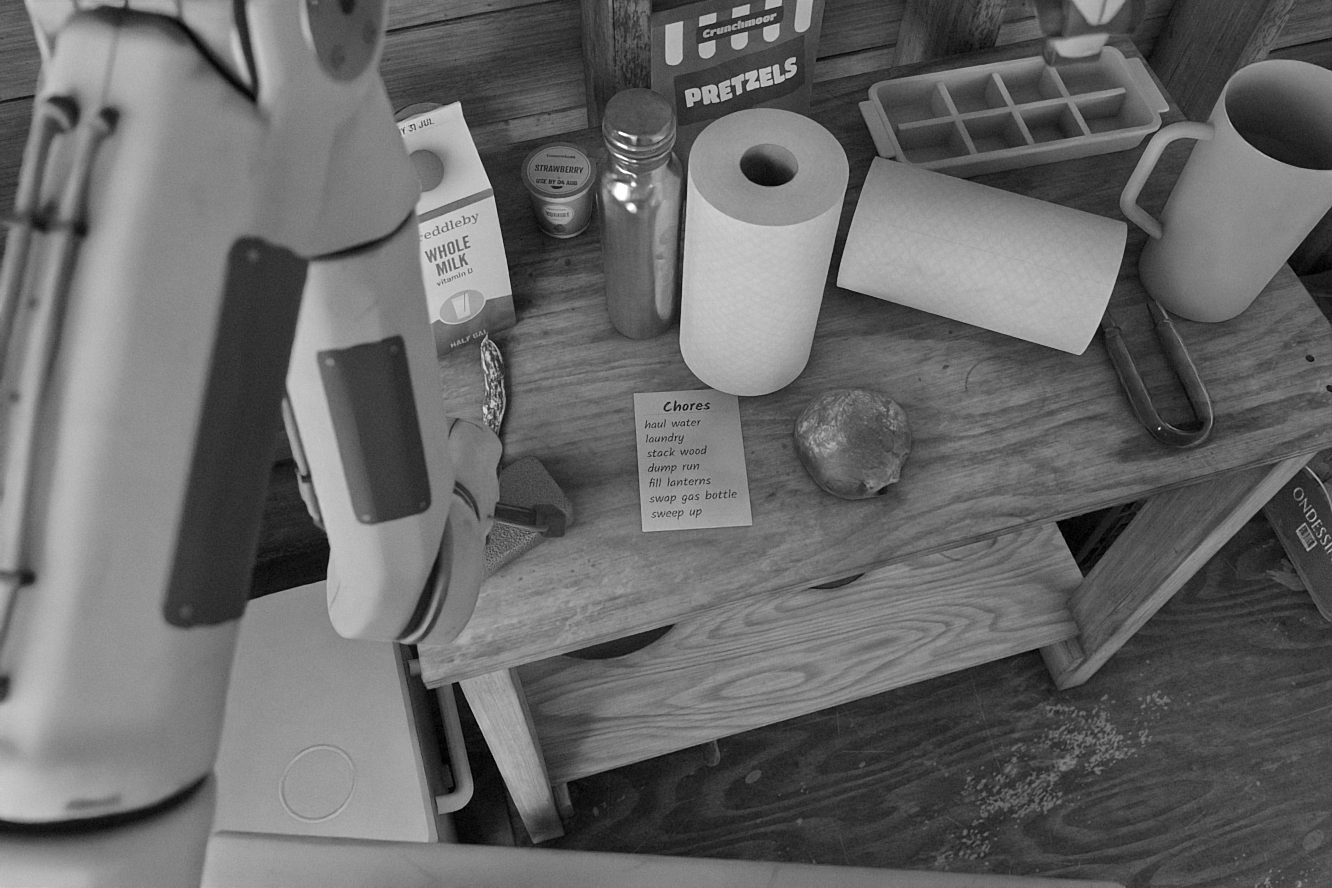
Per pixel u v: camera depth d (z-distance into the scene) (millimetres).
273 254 390
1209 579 1837
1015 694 1740
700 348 1020
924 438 1033
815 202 867
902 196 1014
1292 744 1706
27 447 356
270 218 386
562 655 1469
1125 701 1736
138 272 362
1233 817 1652
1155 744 1704
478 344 1080
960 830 1639
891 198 1014
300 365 532
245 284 380
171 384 370
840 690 1578
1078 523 1720
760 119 910
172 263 367
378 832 1256
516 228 1150
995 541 1693
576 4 1272
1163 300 1099
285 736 1308
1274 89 997
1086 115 1222
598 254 1135
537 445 1026
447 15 1238
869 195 1017
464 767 1419
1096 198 1178
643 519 988
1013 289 1002
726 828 1637
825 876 625
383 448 563
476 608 948
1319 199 941
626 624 942
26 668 359
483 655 928
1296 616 1807
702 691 1576
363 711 1323
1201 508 1268
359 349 522
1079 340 1015
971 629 1624
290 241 401
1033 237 994
